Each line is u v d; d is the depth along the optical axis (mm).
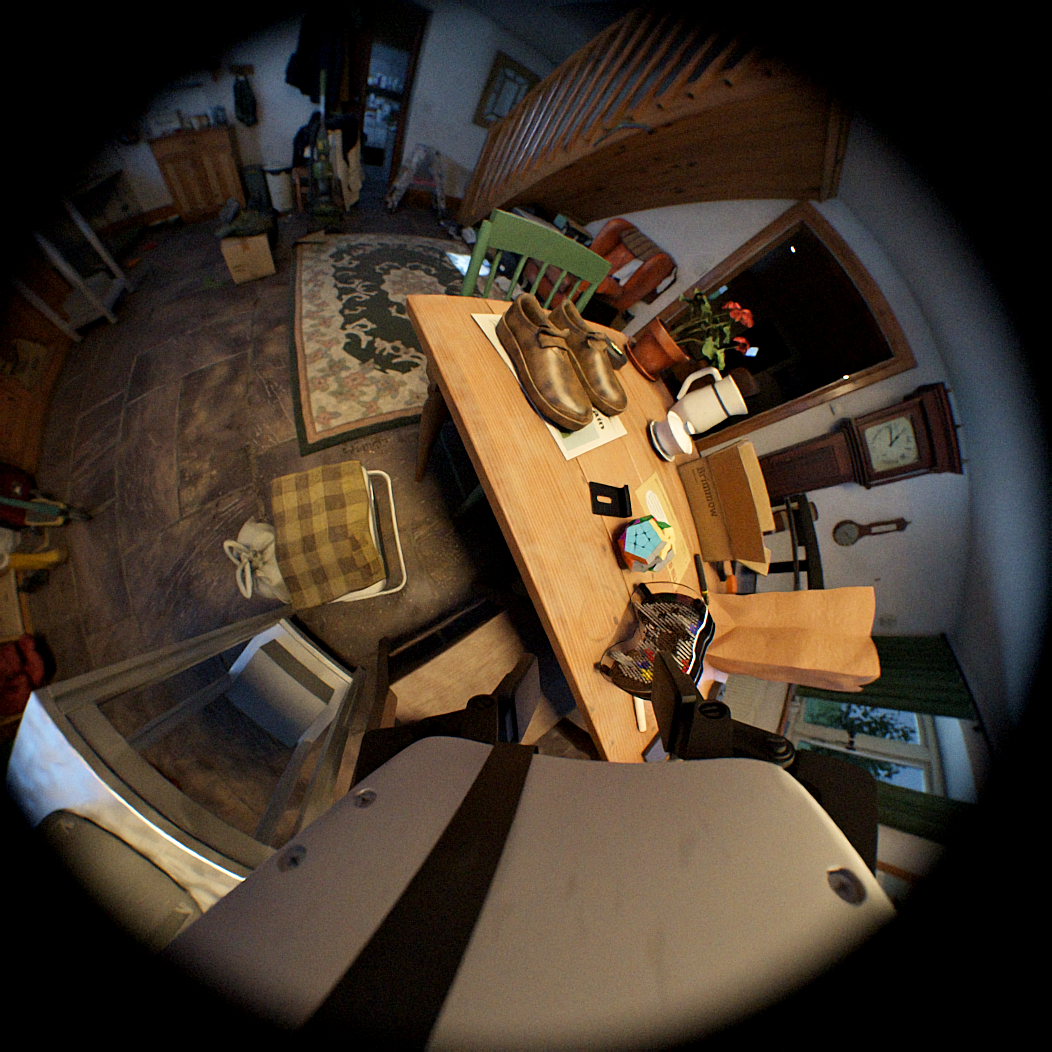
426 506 956
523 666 99
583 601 275
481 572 1002
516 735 76
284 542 404
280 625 536
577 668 256
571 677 259
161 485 441
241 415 647
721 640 351
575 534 286
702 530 435
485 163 822
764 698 899
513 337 266
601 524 309
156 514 421
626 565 319
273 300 715
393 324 1009
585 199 875
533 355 256
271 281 701
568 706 561
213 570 538
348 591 455
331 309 862
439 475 1000
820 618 191
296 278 768
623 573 314
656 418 462
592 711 255
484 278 1412
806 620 214
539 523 267
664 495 401
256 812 320
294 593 395
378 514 836
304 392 779
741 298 2178
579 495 301
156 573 397
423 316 255
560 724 594
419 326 254
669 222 772
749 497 302
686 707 52
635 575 325
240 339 634
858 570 635
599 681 267
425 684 433
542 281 1242
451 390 252
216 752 347
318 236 810
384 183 1290
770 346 2237
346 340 886
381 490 889
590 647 269
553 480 287
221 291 541
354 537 486
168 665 135
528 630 554
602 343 290
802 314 1071
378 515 827
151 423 405
